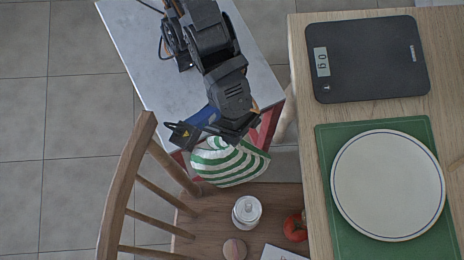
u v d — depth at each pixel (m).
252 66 1.096
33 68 1.757
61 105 1.718
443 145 0.906
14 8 1.825
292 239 1.111
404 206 0.861
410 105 0.928
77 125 1.698
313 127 0.914
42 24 1.807
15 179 1.643
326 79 0.923
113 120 1.703
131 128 1.695
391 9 0.986
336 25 0.955
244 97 0.795
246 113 0.880
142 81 1.084
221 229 1.155
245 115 0.879
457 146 0.905
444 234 0.854
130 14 1.132
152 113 0.791
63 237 1.590
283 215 1.166
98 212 1.613
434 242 0.850
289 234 1.109
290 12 1.828
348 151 0.880
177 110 1.066
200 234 1.152
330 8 1.833
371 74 0.926
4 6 1.827
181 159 1.134
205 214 1.165
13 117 1.705
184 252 1.140
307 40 0.946
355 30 0.952
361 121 0.912
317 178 0.887
